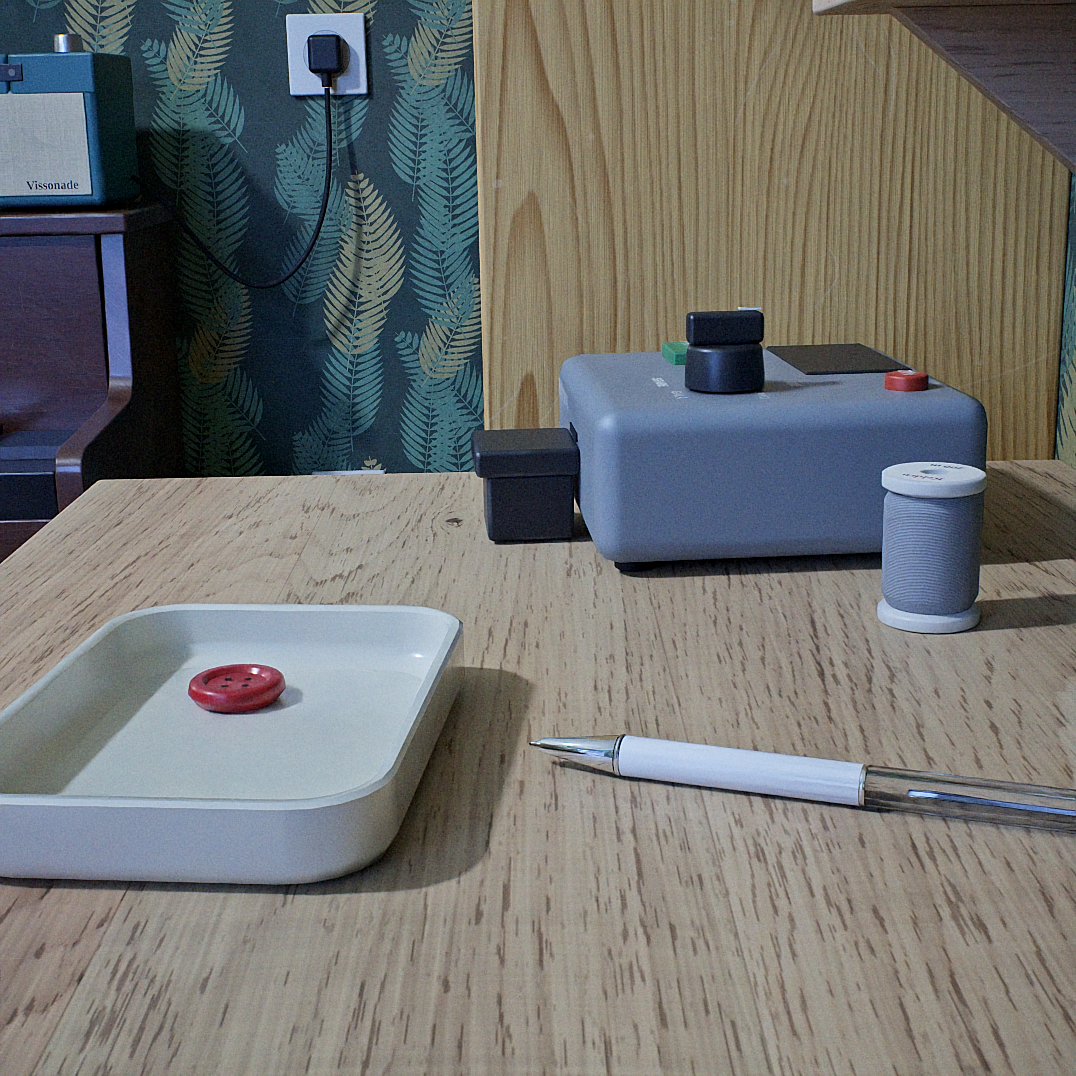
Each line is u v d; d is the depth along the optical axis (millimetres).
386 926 322
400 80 1789
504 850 354
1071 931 314
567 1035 282
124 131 1671
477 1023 287
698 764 380
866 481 554
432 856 352
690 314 572
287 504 677
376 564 583
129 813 333
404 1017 289
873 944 311
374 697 437
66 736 410
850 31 756
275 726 418
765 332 790
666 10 753
